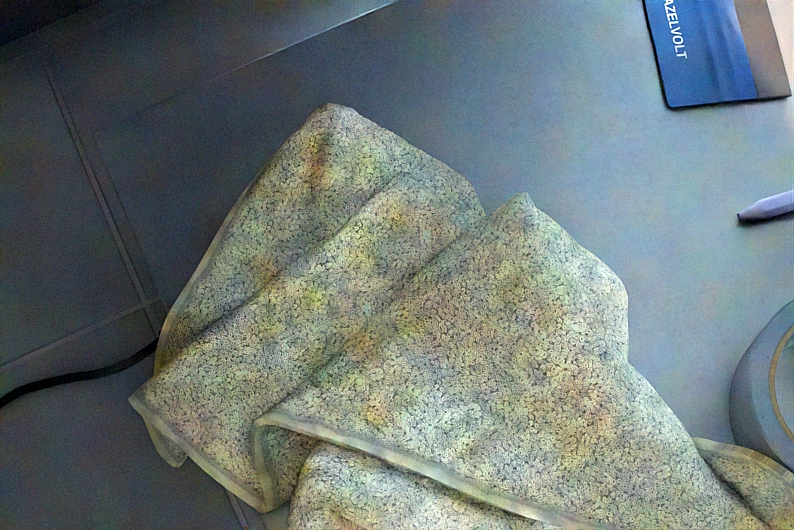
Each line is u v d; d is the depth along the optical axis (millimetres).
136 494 824
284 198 723
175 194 740
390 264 702
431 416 660
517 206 673
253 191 729
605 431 659
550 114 754
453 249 681
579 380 660
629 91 759
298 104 757
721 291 718
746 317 713
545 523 657
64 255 878
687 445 665
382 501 640
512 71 763
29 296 868
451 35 772
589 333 663
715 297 717
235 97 759
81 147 905
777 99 757
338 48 769
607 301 693
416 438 654
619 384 664
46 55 929
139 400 694
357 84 761
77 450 833
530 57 766
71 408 842
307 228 718
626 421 659
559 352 662
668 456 659
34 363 853
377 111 755
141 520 818
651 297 718
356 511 637
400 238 699
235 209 730
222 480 682
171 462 710
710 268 723
